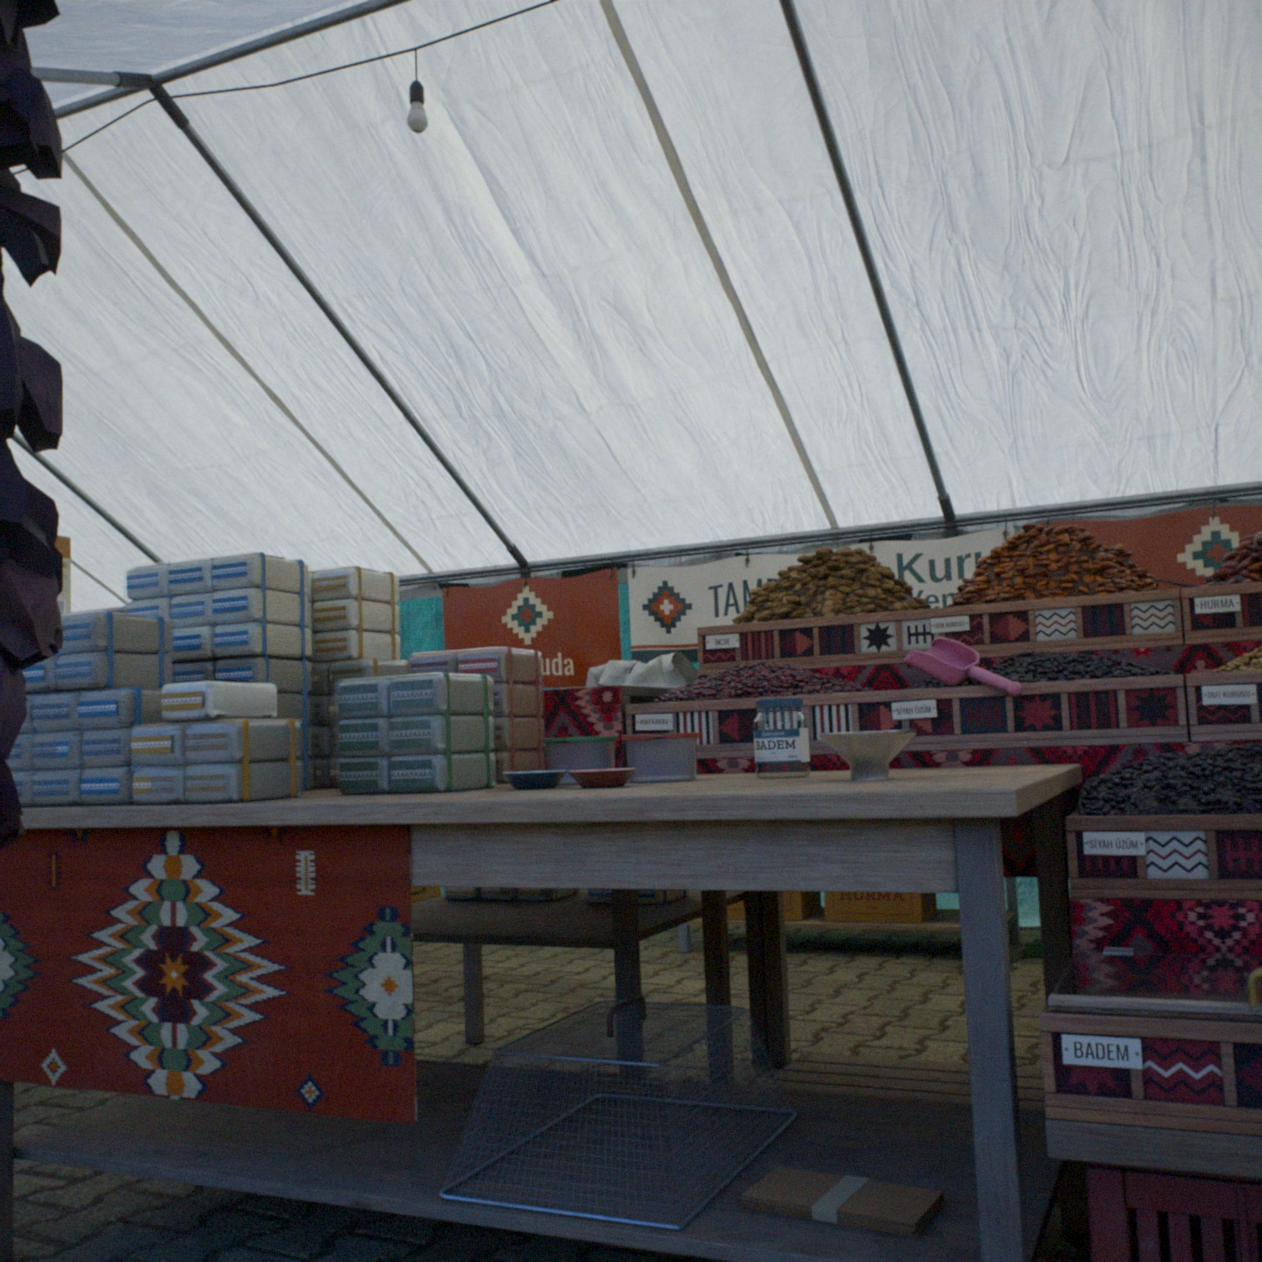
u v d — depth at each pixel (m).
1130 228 3.745
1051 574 2.577
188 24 3.368
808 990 3.928
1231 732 1.992
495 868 1.667
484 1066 2.451
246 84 3.919
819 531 5.293
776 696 2.348
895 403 4.631
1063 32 3.291
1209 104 3.394
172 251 4.568
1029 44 3.337
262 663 2.238
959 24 3.337
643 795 1.550
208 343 4.949
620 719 2.440
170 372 5.134
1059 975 2.000
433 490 5.572
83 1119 2.199
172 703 1.908
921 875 1.432
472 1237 2.056
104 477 5.932
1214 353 4.117
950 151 3.671
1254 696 1.980
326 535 5.987
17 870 2.035
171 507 6.034
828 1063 2.907
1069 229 3.788
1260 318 3.972
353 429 5.288
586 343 4.529
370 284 4.541
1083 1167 1.967
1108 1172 1.318
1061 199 3.706
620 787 1.852
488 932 2.607
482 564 6.009
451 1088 2.302
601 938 2.466
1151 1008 1.288
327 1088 1.752
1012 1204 1.359
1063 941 2.001
